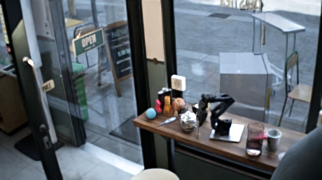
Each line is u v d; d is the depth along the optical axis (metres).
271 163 1.681
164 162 2.801
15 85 3.659
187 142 1.941
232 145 1.844
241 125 1.991
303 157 0.330
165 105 2.155
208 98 1.816
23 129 3.866
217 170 2.493
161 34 2.270
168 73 2.404
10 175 3.116
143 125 2.097
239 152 1.785
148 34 2.334
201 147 1.894
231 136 1.901
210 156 2.503
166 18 2.217
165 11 2.197
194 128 2.008
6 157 3.380
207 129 1.999
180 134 1.971
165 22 2.235
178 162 2.702
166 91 2.213
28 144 3.567
